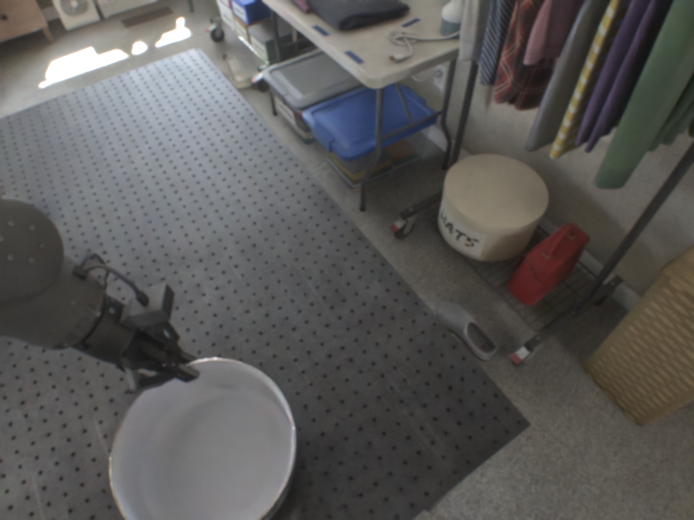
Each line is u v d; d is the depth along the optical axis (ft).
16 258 1.356
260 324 2.585
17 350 2.504
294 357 2.465
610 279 5.760
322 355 2.469
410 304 2.646
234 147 3.479
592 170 5.304
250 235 2.967
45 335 1.586
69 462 2.150
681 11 2.253
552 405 5.045
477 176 5.546
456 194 5.373
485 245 5.381
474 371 2.427
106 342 1.755
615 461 4.673
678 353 3.946
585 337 5.526
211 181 3.267
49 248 1.467
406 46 4.956
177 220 3.054
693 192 4.380
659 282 3.812
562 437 4.837
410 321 2.582
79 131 3.644
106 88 3.996
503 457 4.734
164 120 3.697
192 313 2.633
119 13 10.715
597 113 3.097
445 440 2.196
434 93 7.144
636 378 4.550
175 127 3.640
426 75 7.104
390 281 2.742
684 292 3.617
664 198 3.632
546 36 3.163
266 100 8.453
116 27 10.300
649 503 4.421
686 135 4.193
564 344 5.478
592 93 3.249
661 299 3.841
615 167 3.120
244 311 2.636
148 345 1.926
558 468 4.653
